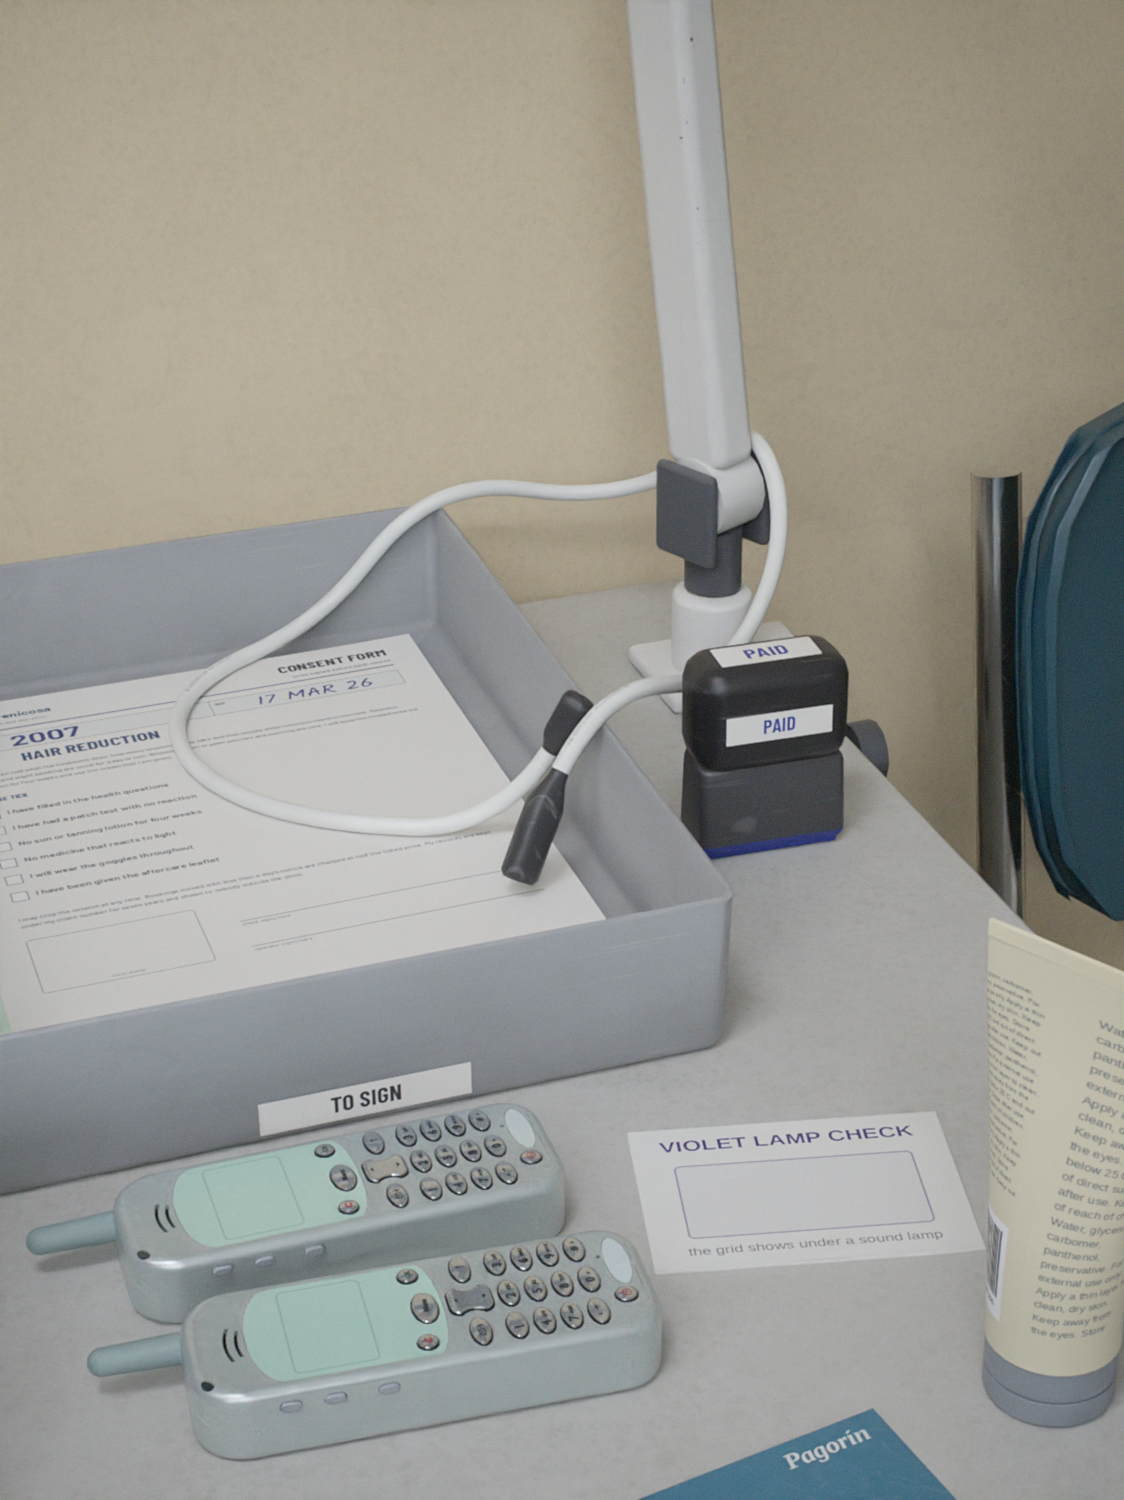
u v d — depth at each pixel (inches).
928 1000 37.64
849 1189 33.93
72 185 44.92
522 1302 30.82
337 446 48.54
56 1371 31.30
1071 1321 29.50
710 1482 29.55
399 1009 34.63
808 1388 30.88
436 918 38.99
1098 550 46.26
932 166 50.06
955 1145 34.77
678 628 45.39
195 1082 34.16
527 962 34.93
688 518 44.15
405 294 47.71
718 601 44.99
